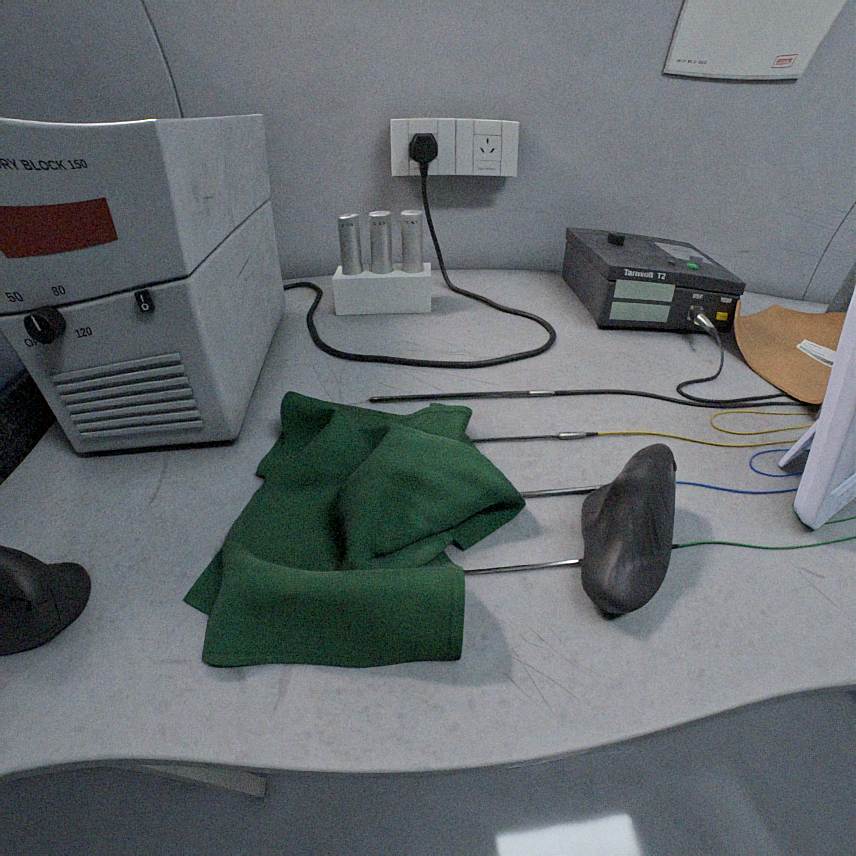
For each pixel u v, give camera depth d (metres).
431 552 0.284
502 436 0.385
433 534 0.292
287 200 0.586
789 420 0.408
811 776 0.729
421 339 0.509
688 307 0.513
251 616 0.227
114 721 0.194
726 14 0.436
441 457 0.300
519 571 0.286
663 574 0.259
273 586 0.223
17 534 0.287
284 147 0.530
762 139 0.530
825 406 0.252
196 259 0.275
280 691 0.221
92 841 0.663
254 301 0.422
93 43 0.418
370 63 0.460
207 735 0.195
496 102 0.509
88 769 0.735
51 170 0.202
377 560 0.281
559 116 0.523
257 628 0.228
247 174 0.370
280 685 0.224
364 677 0.231
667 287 0.493
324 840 0.669
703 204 0.608
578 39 0.447
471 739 0.204
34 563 0.211
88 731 0.189
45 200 0.211
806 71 0.482
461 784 0.766
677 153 0.551
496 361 0.465
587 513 0.302
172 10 0.404
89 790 0.711
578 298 0.608
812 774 0.731
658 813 0.691
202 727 0.198
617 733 0.200
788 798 0.704
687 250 0.566
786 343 0.546
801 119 0.515
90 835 0.668
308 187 0.577
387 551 0.284
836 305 0.530
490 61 0.466
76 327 0.270
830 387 0.245
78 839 0.666
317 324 0.542
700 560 0.284
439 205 0.615
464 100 0.506
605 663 0.234
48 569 0.218
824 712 0.811
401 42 0.444
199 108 0.468
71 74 0.433
